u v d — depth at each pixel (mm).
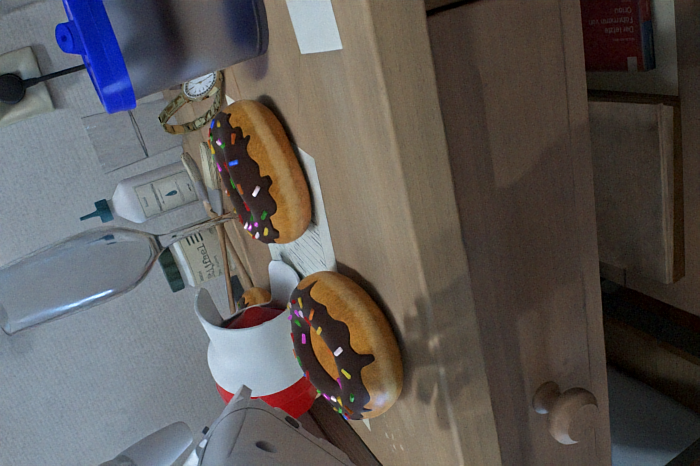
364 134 262
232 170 341
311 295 335
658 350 998
